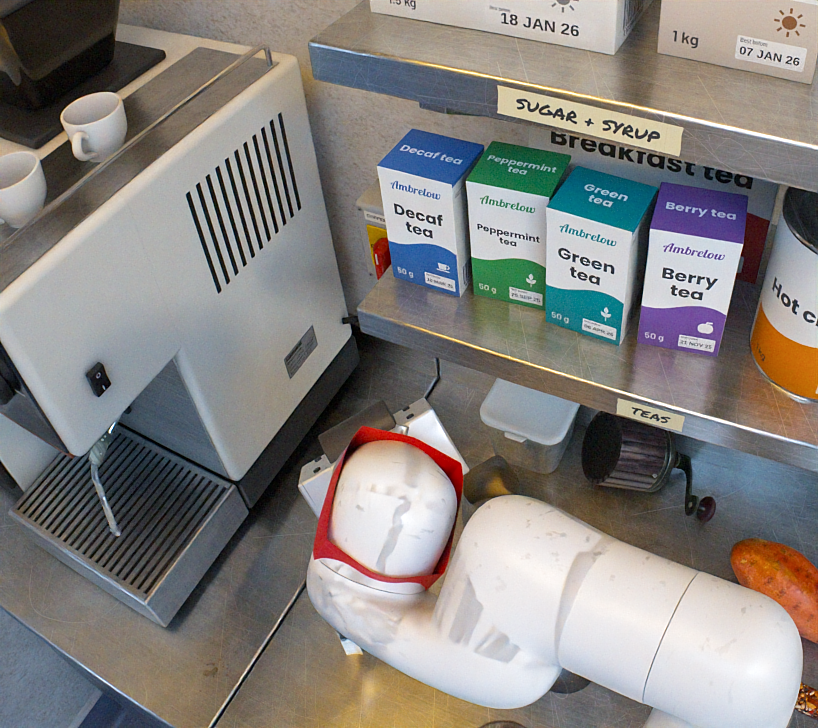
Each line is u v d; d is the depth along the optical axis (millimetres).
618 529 1024
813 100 518
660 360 706
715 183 731
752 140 490
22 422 715
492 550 418
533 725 815
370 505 447
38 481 950
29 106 809
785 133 486
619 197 672
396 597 450
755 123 495
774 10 513
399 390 1213
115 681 824
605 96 519
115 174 724
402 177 704
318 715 816
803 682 842
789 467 1045
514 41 580
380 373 1239
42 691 1284
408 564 450
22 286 609
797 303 620
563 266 692
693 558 986
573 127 537
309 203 1005
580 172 699
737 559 902
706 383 684
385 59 567
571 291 706
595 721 818
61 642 855
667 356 709
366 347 1263
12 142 774
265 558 979
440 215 714
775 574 872
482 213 707
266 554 984
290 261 993
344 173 1079
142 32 971
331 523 457
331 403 1190
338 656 877
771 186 709
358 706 828
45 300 633
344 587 444
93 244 676
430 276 768
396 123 989
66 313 659
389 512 447
